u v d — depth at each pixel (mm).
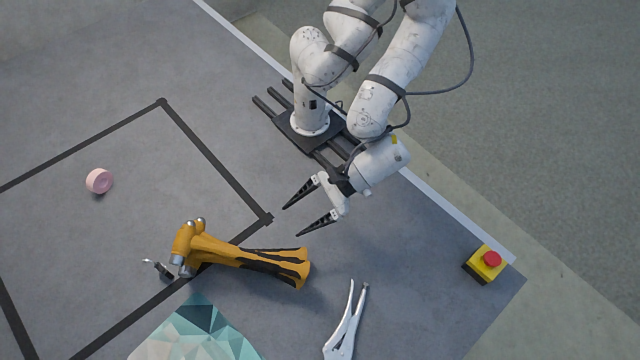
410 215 952
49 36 2098
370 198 979
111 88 1197
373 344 787
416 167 2119
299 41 817
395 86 630
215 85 1205
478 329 803
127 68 1248
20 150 1062
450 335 797
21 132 1098
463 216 954
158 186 998
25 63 1261
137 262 883
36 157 1049
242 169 1028
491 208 1977
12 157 1049
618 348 1608
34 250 899
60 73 1235
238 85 1205
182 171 1024
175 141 1081
